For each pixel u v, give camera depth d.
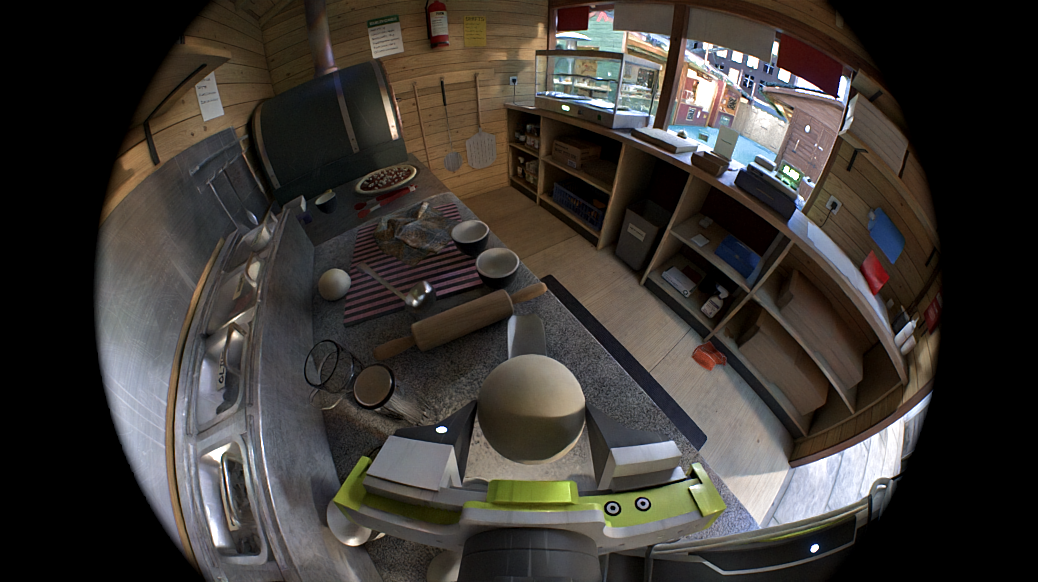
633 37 3.640
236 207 0.521
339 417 0.347
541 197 2.344
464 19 1.294
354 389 0.226
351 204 0.839
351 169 0.989
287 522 0.131
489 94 1.917
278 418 0.229
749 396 1.122
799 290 0.849
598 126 1.397
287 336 0.348
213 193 0.384
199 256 0.312
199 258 0.312
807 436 0.752
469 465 0.315
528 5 1.384
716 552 0.082
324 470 0.261
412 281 0.554
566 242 2.065
